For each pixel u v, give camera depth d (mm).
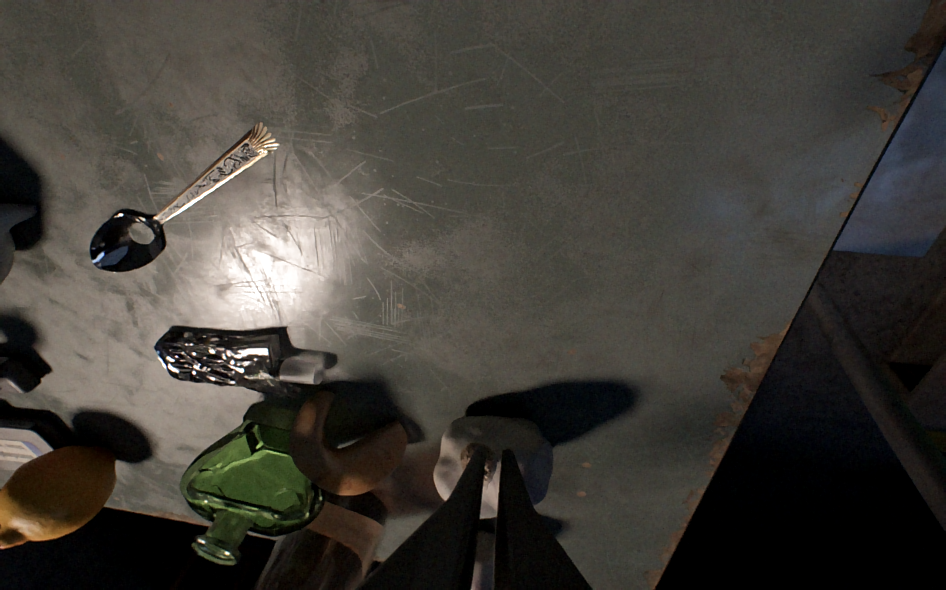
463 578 94
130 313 293
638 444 274
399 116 186
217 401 334
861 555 1568
